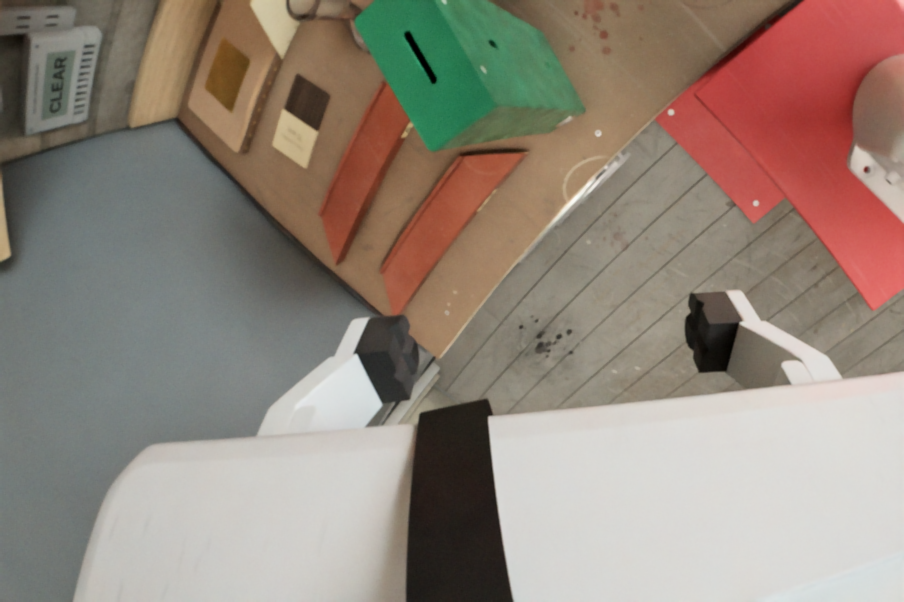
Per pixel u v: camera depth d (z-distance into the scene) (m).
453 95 0.183
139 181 0.255
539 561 0.051
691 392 1.711
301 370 0.388
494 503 0.050
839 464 0.068
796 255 1.391
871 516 0.061
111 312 0.204
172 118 0.308
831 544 0.057
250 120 0.341
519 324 1.535
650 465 0.064
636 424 0.069
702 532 0.057
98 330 0.187
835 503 0.062
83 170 0.178
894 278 0.484
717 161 1.210
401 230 0.460
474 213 0.441
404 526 0.051
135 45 0.174
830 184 0.424
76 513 0.124
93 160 0.191
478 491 0.052
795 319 1.528
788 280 1.443
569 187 0.443
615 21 0.344
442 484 0.052
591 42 0.356
